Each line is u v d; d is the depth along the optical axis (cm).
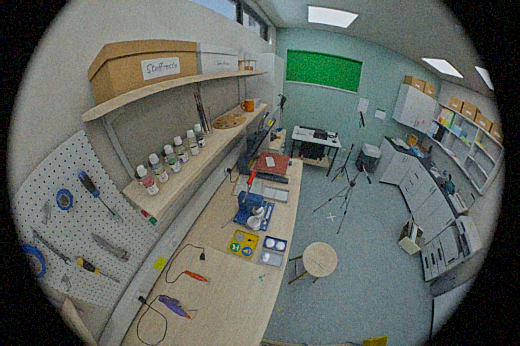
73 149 18.2
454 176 81.0
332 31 154.4
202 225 91.4
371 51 148.1
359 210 190.0
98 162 27.8
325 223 179.7
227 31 75.8
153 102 47.1
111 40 18.4
